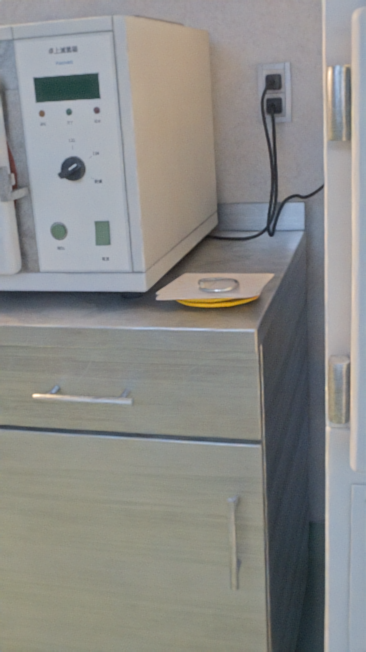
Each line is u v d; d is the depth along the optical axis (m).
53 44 1.058
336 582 0.937
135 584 1.217
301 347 1.569
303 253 1.573
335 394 0.817
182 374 1.079
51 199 1.132
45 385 1.142
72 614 1.270
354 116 0.714
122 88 1.054
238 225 1.634
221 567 1.165
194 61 1.393
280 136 1.616
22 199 1.144
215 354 1.057
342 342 0.840
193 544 1.165
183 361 1.072
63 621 1.280
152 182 1.157
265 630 1.182
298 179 1.635
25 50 1.071
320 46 1.540
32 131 1.106
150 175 1.146
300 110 1.589
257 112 1.613
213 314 1.082
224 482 1.117
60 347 1.115
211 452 1.107
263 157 1.639
